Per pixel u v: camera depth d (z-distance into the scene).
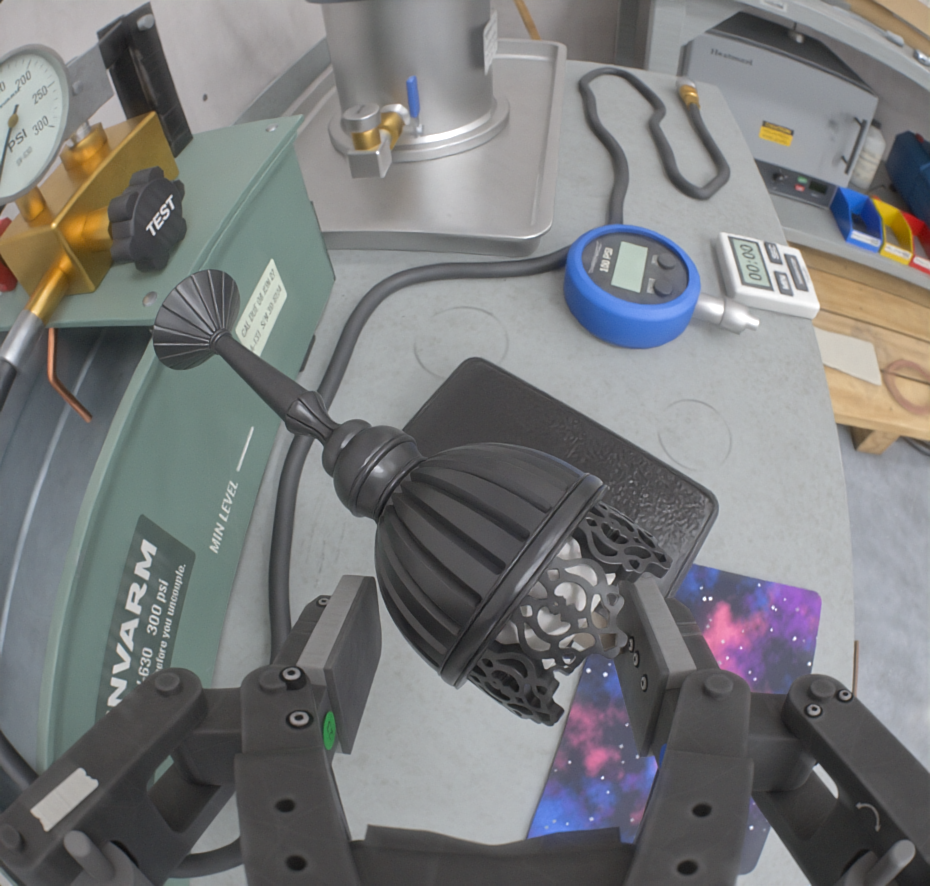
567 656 0.131
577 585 0.101
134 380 0.172
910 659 0.788
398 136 0.402
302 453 0.306
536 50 0.566
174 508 0.207
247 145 0.239
